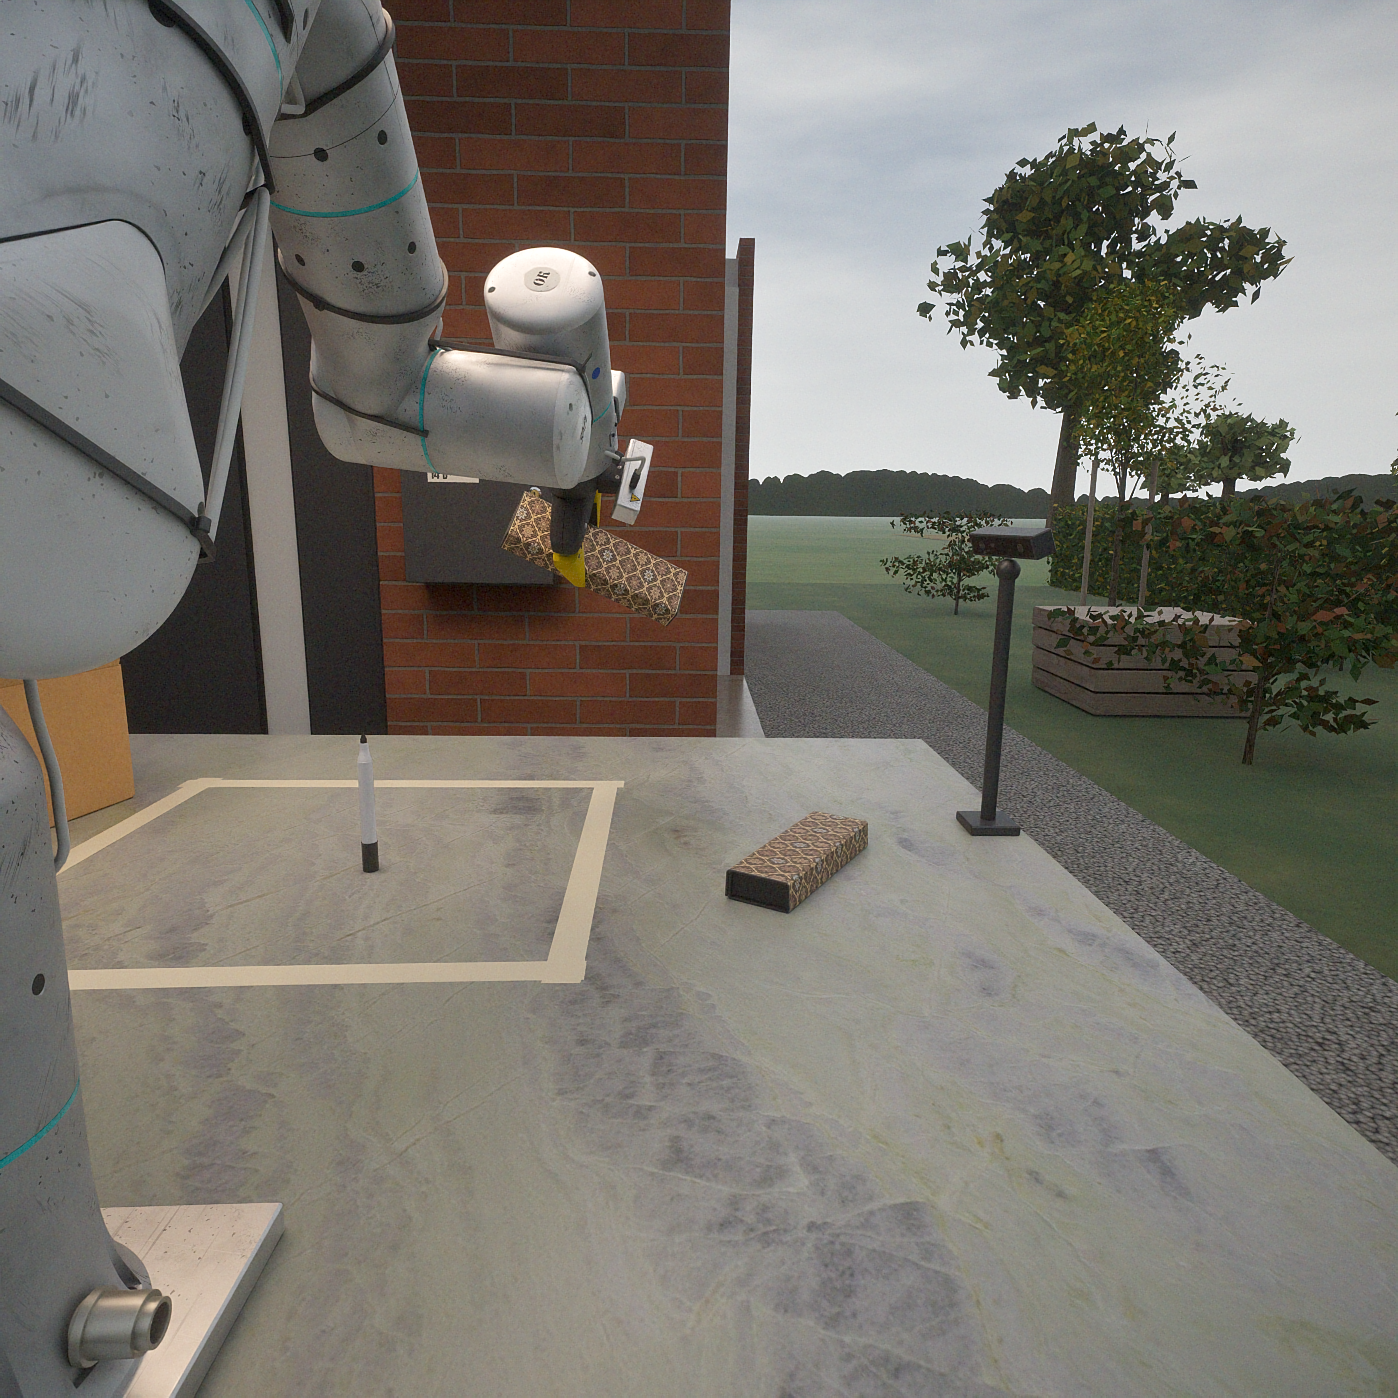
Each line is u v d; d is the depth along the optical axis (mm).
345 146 559
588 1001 721
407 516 1831
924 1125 583
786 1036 677
